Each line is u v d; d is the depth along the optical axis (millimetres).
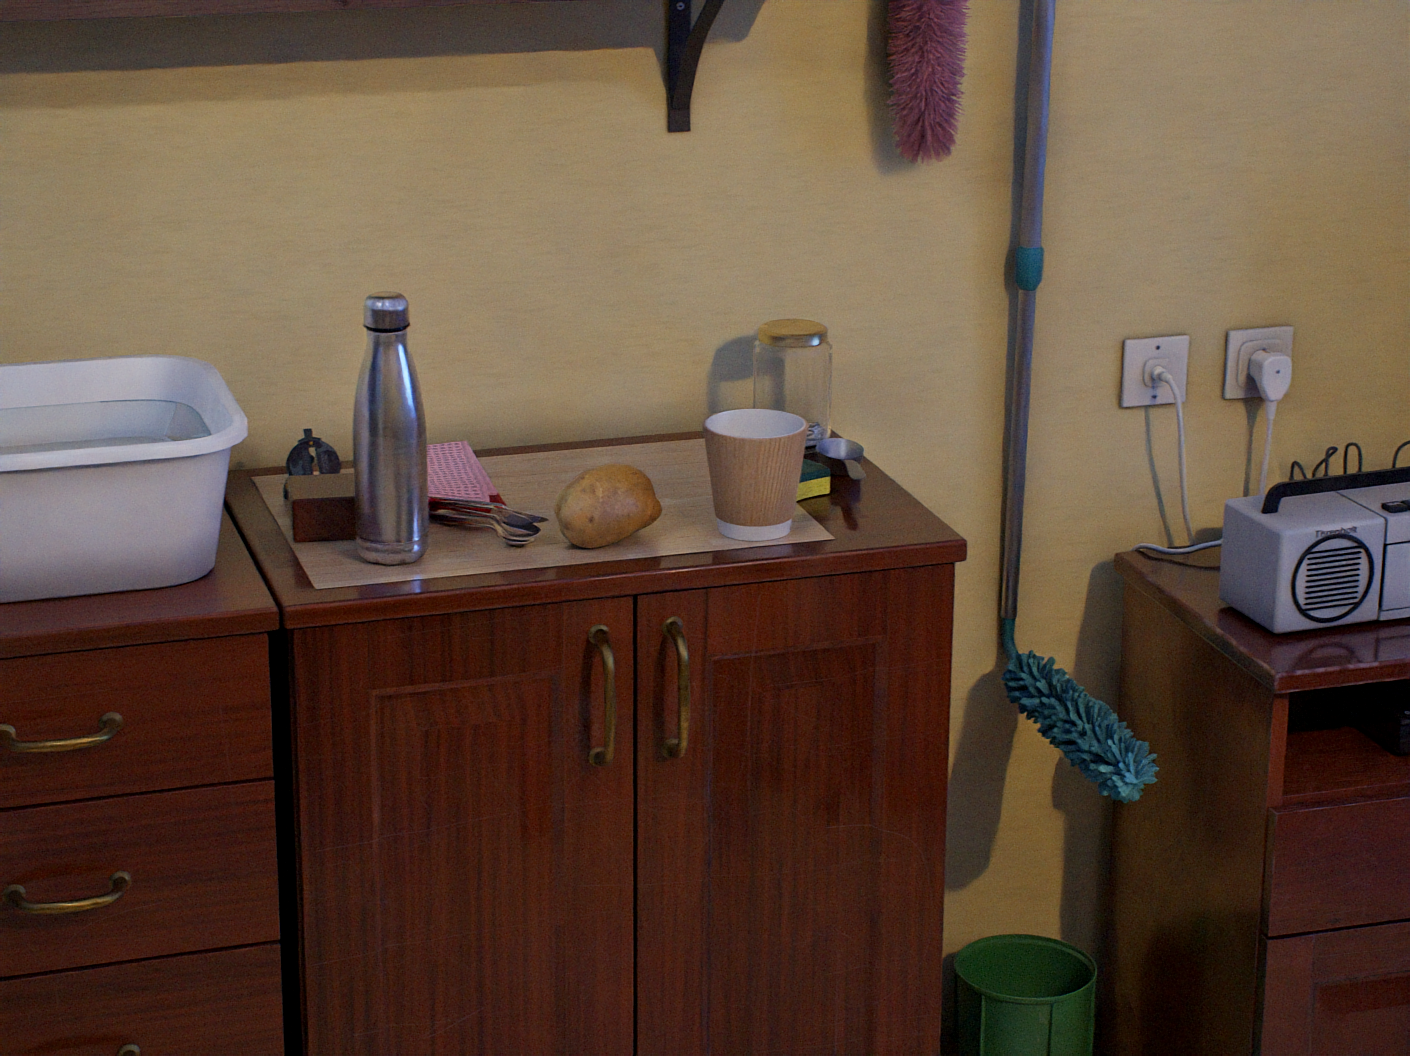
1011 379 3516
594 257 3320
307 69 3164
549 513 3122
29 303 3154
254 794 2921
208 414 3031
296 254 3221
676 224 3336
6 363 3166
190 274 3194
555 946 3077
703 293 3371
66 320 3171
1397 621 3362
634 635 3001
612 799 3037
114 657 2838
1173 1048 3580
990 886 3720
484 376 3325
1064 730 3412
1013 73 3400
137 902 2920
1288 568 3284
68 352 3182
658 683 3013
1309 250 3579
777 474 3017
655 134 3298
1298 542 3279
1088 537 3610
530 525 3034
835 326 3430
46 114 3101
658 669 3008
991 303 3479
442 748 2966
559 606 2956
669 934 3104
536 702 2986
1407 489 3405
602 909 3072
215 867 2933
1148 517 3626
